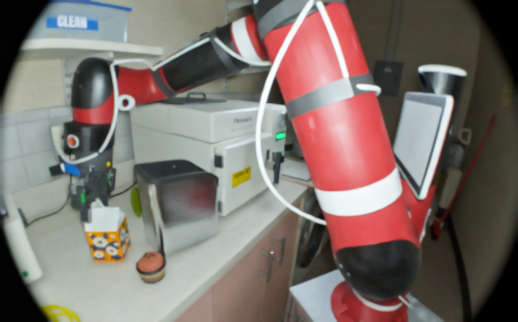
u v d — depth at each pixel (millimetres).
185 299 451
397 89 2922
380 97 3134
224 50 424
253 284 796
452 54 2539
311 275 1660
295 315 635
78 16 400
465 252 1684
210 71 463
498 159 1495
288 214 937
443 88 356
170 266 529
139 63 859
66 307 380
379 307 488
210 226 626
